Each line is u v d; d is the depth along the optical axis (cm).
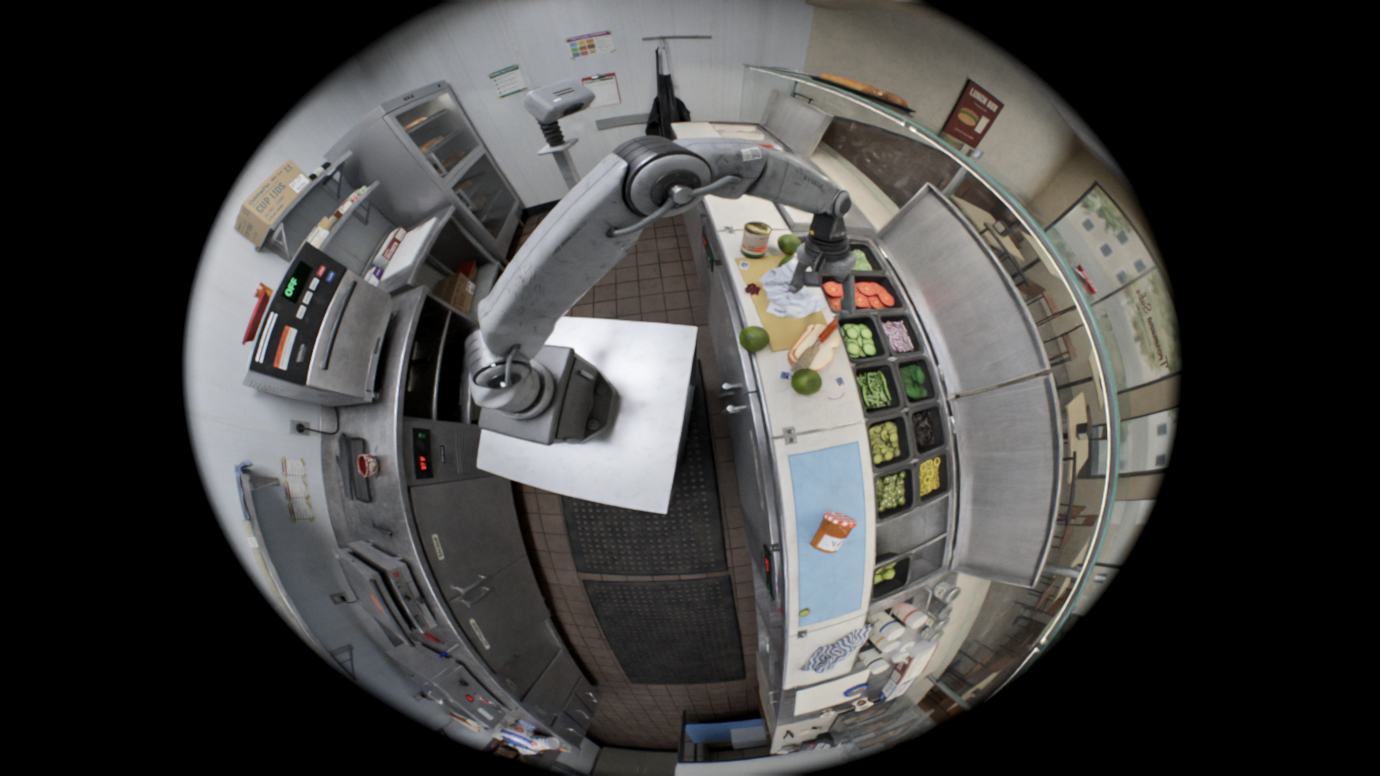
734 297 73.1
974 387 51.4
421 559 48.2
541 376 40.8
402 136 42.0
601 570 120.6
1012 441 36.6
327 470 49.8
